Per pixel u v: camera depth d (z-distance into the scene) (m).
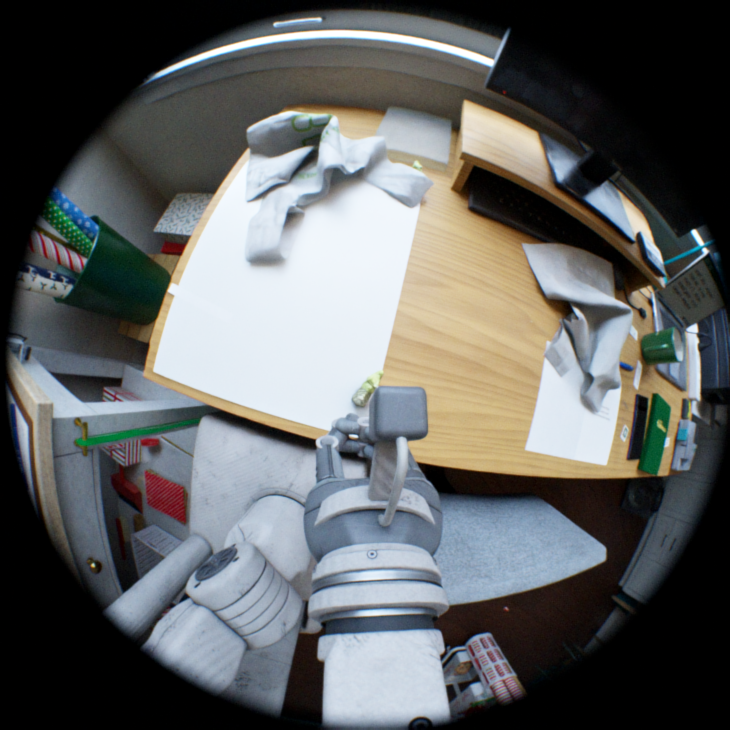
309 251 0.311
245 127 0.436
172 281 0.297
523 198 0.331
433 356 0.309
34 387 0.127
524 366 0.316
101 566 0.173
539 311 0.327
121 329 0.715
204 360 0.288
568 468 0.307
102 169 0.344
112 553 0.598
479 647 0.755
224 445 0.301
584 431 0.314
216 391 0.286
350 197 0.323
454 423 0.303
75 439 0.198
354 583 0.064
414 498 0.104
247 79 0.272
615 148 0.154
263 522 0.216
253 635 0.104
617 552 1.024
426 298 0.316
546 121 0.260
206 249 0.303
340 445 0.178
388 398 0.075
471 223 0.334
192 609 0.095
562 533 0.264
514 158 0.251
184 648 0.056
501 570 0.213
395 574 0.066
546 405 0.313
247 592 0.125
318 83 0.309
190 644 0.062
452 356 0.311
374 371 0.301
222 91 0.291
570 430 0.312
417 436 0.072
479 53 0.186
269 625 0.115
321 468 0.146
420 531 0.093
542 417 0.311
